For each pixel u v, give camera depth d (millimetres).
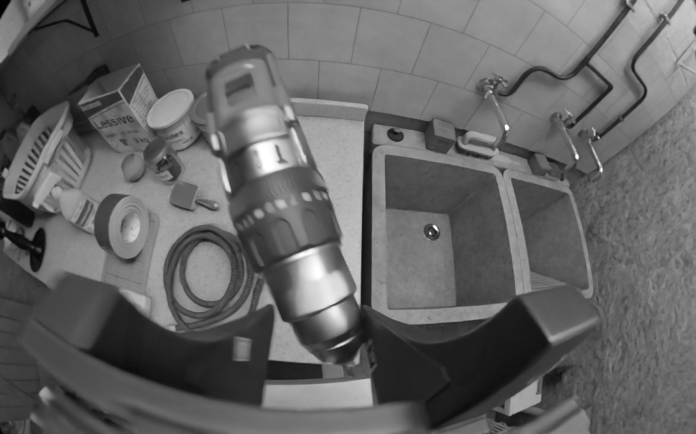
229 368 57
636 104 371
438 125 639
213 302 393
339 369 983
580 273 695
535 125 620
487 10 324
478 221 792
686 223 304
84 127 428
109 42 247
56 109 241
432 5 339
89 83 285
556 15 276
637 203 551
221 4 299
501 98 550
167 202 451
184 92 438
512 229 646
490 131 682
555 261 837
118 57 305
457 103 593
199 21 320
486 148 696
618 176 646
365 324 123
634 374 401
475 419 53
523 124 627
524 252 626
